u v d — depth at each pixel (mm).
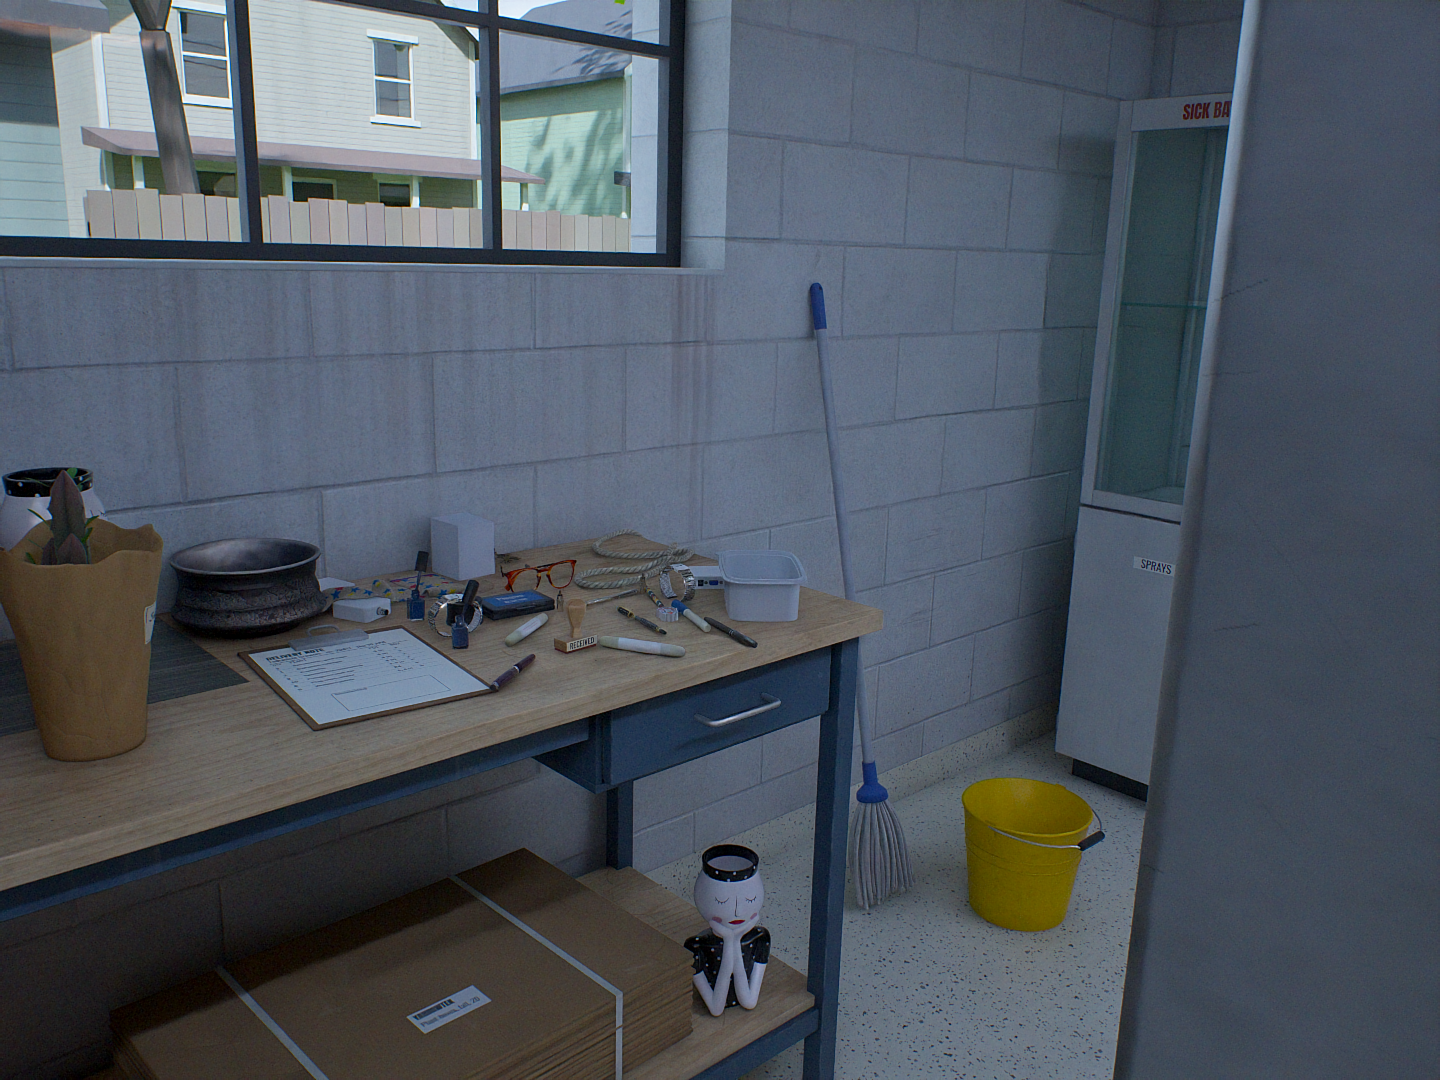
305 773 1212
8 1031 1692
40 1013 1718
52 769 1203
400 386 1914
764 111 2332
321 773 1224
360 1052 1591
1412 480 77
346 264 1812
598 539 2183
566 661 1560
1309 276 80
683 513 2392
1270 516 84
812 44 2385
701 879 1900
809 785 2843
